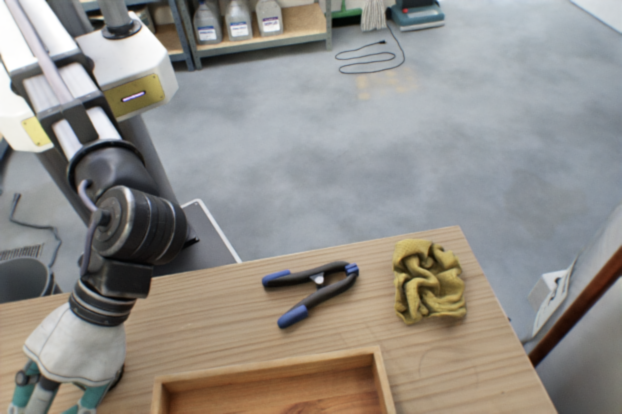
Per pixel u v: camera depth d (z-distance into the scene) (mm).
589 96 2390
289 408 577
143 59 868
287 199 2034
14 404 451
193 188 2125
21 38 620
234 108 2542
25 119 783
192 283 730
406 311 661
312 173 2138
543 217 1862
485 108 2383
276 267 739
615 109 2302
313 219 1943
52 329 409
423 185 2034
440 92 2509
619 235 611
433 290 673
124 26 930
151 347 659
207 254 1541
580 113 2300
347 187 2059
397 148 2216
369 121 2377
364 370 604
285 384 598
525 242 1784
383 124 2351
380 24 2978
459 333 640
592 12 2962
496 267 1715
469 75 2602
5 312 717
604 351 635
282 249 1845
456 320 654
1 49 604
